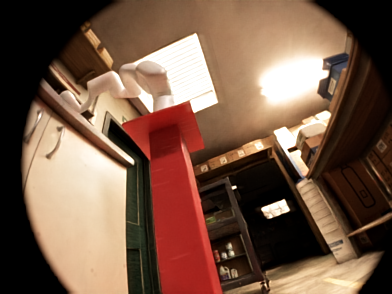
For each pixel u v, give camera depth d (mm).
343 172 1655
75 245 445
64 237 420
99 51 1480
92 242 510
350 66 679
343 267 1166
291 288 1236
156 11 1705
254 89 2970
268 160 3937
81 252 455
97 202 600
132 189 2024
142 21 1750
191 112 513
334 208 1443
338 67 1612
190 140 610
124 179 821
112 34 1757
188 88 3126
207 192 1696
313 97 3477
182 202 385
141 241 1785
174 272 309
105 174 699
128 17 1666
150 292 1563
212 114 3189
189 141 613
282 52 2504
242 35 2175
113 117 1916
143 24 1780
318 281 1102
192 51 2620
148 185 2263
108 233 593
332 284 870
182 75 2898
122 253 619
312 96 3446
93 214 560
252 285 2296
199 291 286
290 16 2059
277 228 6946
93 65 1426
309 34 2323
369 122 1107
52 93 487
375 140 1317
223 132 3664
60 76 1246
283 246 6542
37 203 373
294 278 1644
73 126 600
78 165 571
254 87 2935
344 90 788
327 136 1105
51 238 378
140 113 2675
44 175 425
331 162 1508
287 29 2213
